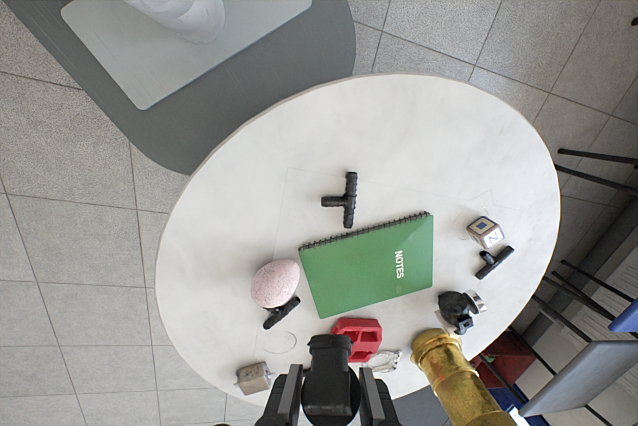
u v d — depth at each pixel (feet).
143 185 2.514
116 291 3.018
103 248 2.743
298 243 1.170
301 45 1.409
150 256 2.885
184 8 0.867
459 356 1.492
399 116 0.980
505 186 1.229
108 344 3.370
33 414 3.731
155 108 1.425
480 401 1.269
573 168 3.382
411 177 1.114
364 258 1.233
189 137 1.524
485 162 1.146
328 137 0.969
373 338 1.507
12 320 2.952
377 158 1.044
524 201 1.296
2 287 2.745
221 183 0.978
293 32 1.375
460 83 0.963
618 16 2.569
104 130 2.241
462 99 0.993
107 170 2.394
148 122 1.450
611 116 3.109
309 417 0.389
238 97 1.472
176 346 1.335
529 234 1.416
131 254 2.832
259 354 1.482
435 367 1.481
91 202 2.502
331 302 1.334
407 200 1.166
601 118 3.096
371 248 1.212
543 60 2.642
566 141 3.162
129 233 2.716
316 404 0.368
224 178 0.971
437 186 1.160
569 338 4.177
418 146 1.052
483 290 1.576
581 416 4.113
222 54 1.339
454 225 1.287
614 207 3.879
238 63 1.396
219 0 1.157
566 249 4.143
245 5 1.263
